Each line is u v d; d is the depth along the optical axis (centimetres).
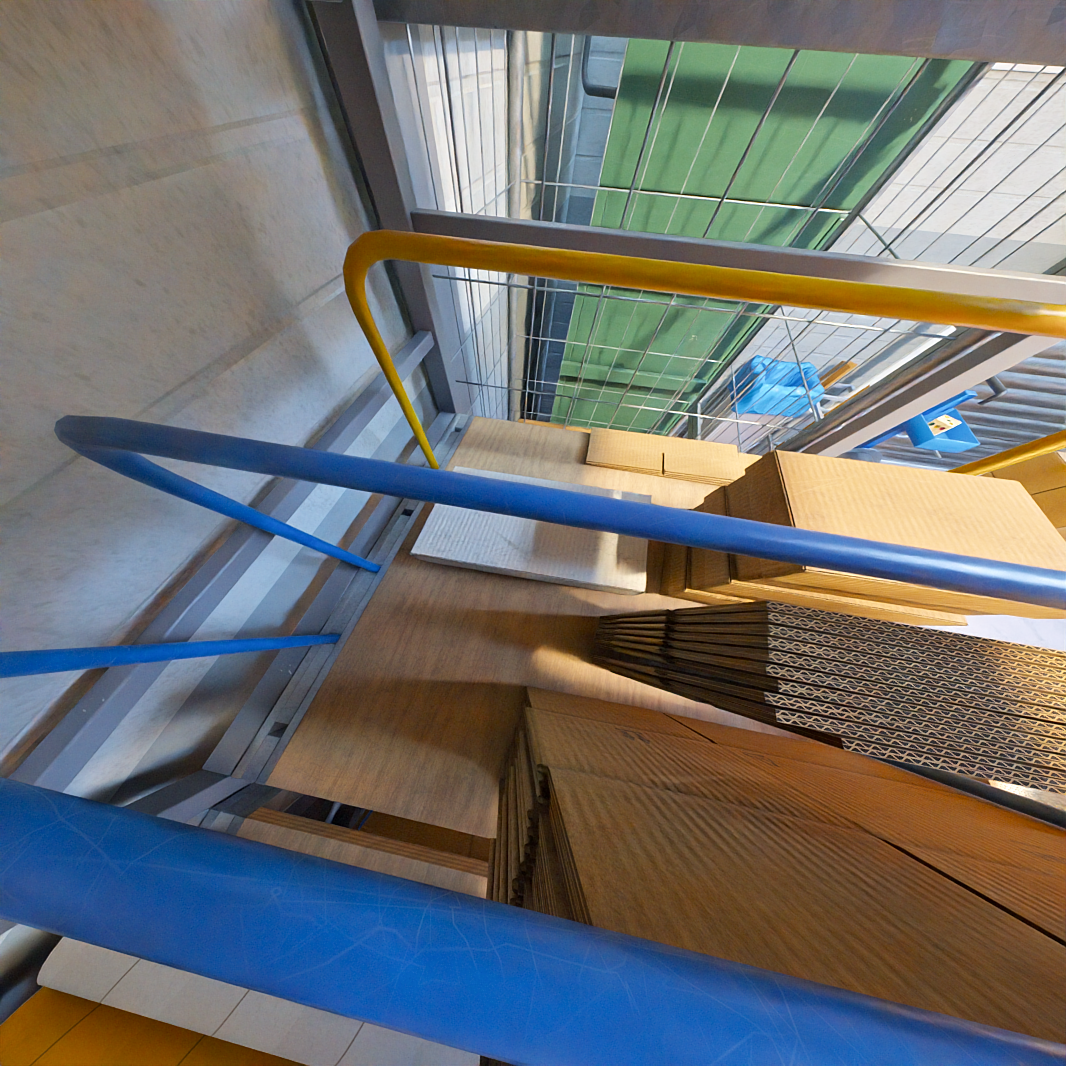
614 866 8.4
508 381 110.6
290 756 28.8
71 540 18.3
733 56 46.1
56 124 13.9
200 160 18.8
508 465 48.3
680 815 11.8
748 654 12.9
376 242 18.7
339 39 19.8
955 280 25.8
